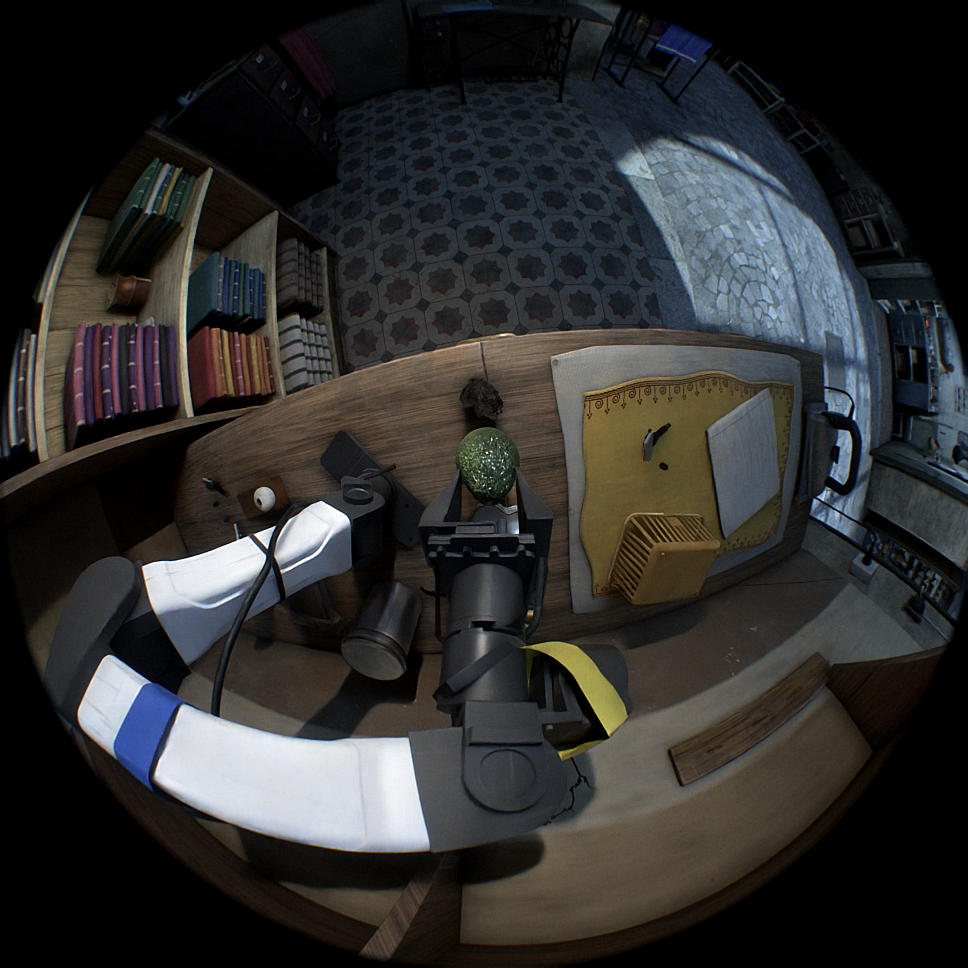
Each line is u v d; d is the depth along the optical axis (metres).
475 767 0.070
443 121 0.651
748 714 0.194
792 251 0.711
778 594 0.380
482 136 0.709
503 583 0.189
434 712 0.377
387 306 1.040
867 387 0.911
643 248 0.917
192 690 0.294
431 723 0.355
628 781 0.197
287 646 0.527
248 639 0.529
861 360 0.842
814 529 0.488
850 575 0.266
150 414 0.262
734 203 0.695
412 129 0.666
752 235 0.761
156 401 0.263
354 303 1.028
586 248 0.942
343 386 0.356
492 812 0.054
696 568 0.334
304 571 0.199
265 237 0.500
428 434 0.378
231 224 0.399
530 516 0.210
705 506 0.394
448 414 0.370
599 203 0.849
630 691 0.347
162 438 0.302
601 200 0.841
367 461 0.379
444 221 0.910
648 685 0.345
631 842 0.102
